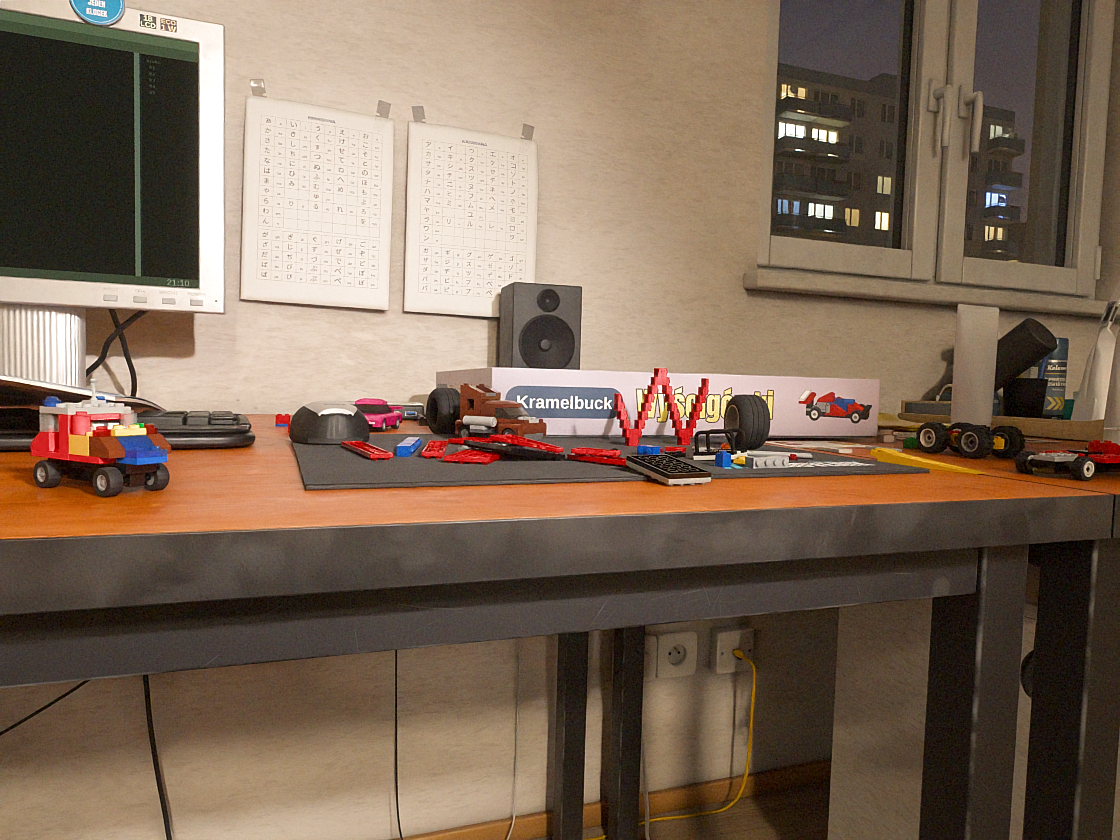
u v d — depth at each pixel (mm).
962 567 466
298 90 1092
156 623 312
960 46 1642
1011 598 477
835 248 1563
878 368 1493
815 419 831
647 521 350
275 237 1082
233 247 1076
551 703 1295
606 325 1284
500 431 652
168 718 1087
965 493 446
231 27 1056
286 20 1080
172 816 1098
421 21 1145
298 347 1115
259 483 408
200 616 317
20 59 811
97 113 841
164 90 863
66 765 1046
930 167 1635
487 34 1181
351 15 1110
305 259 1097
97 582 273
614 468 496
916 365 1526
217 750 1113
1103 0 1783
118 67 845
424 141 1152
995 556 470
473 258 1181
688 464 470
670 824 1340
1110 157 1840
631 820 1245
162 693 1082
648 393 682
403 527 310
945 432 710
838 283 1385
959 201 1670
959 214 1673
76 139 835
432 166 1154
